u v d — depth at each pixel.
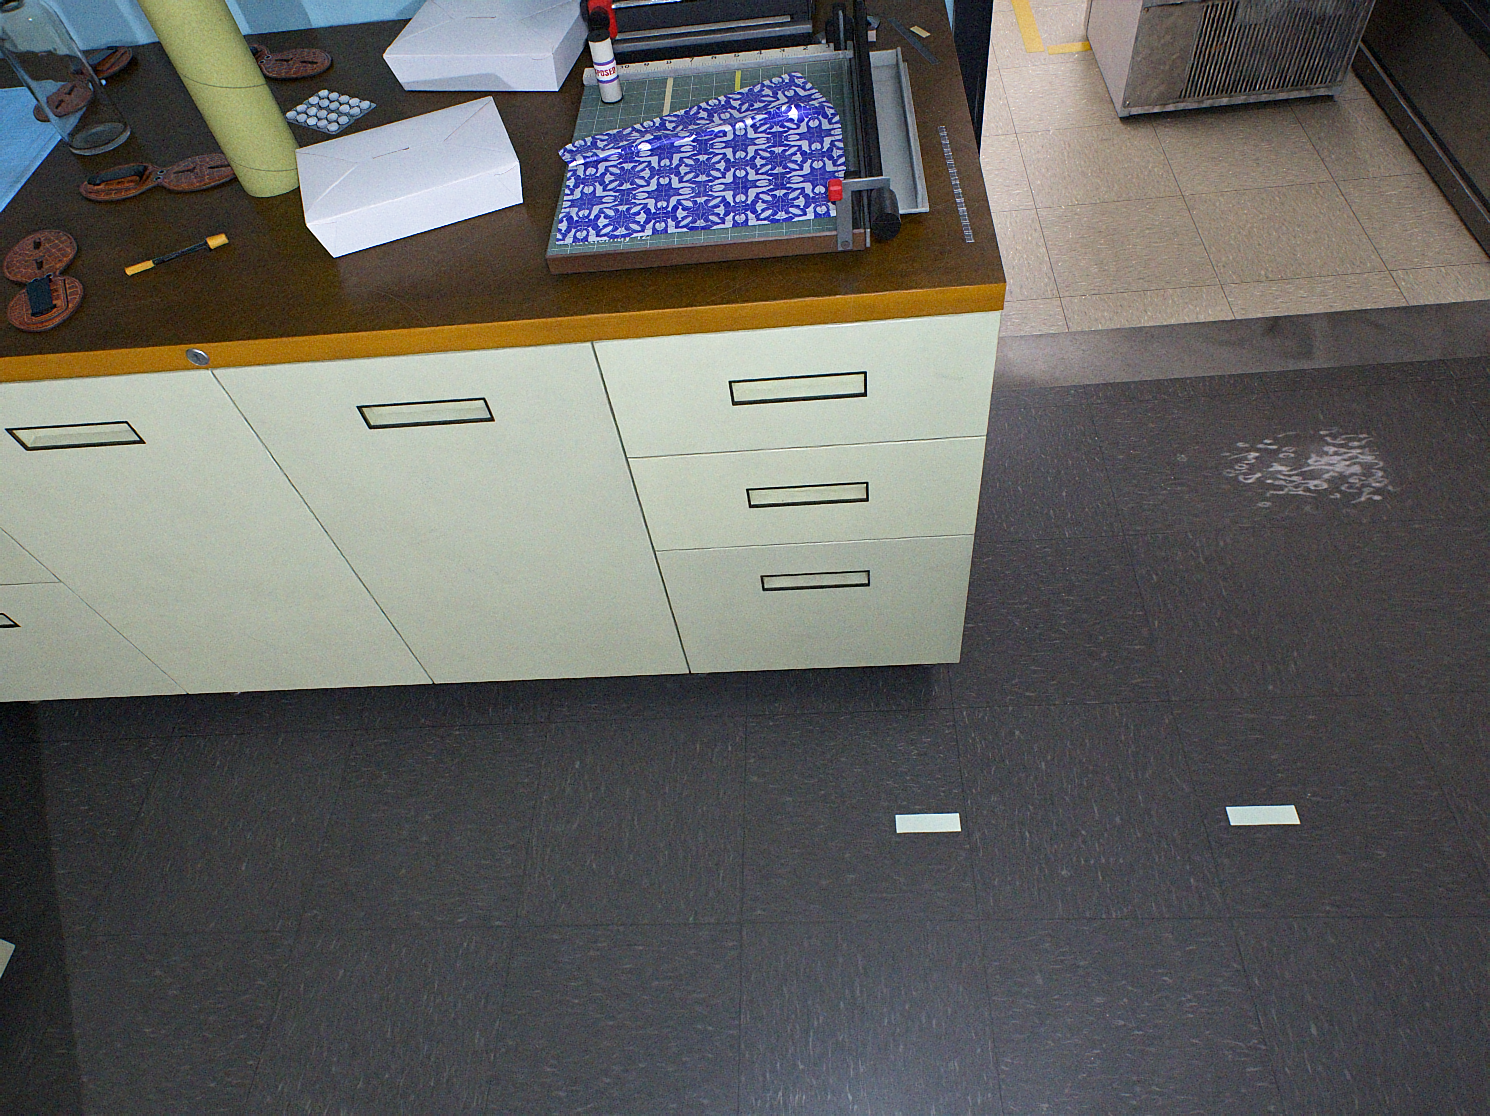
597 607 1.280
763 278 0.904
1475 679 1.381
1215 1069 1.131
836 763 1.408
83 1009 1.317
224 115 1.013
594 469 1.069
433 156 1.001
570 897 1.333
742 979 1.245
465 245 0.989
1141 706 1.410
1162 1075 1.133
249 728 1.555
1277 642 1.448
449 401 0.992
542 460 1.059
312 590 1.262
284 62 1.269
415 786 1.461
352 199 0.973
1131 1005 1.179
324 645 1.367
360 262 0.990
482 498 1.111
